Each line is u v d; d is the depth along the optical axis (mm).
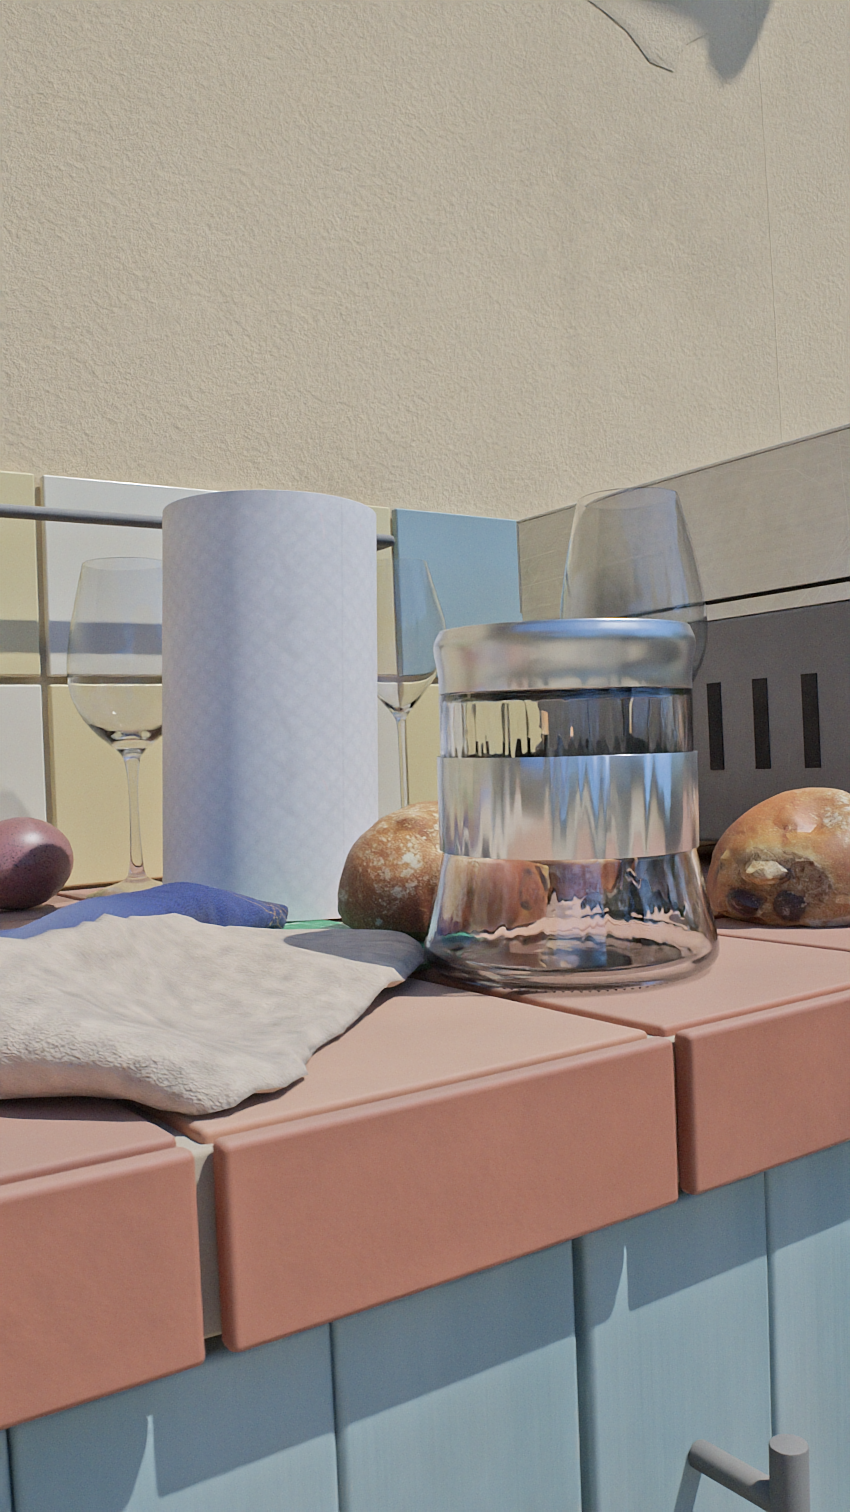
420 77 1092
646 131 1259
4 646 855
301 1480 303
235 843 634
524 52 1166
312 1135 290
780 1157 387
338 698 653
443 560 1077
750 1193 402
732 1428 394
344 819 653
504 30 1152
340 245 1038
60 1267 254
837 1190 428
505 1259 322
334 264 1034
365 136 1056
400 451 1068
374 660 688
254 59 995
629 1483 367
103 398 913
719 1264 392
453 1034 375
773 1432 408
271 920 565
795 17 1414
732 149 1337
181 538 656
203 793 641
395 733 1043
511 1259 324
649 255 1255
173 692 660
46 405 888
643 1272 373
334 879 647
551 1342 351
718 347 1312
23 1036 303
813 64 1431
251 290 988
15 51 880
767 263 1365
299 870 637
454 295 1107
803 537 759
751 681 798
